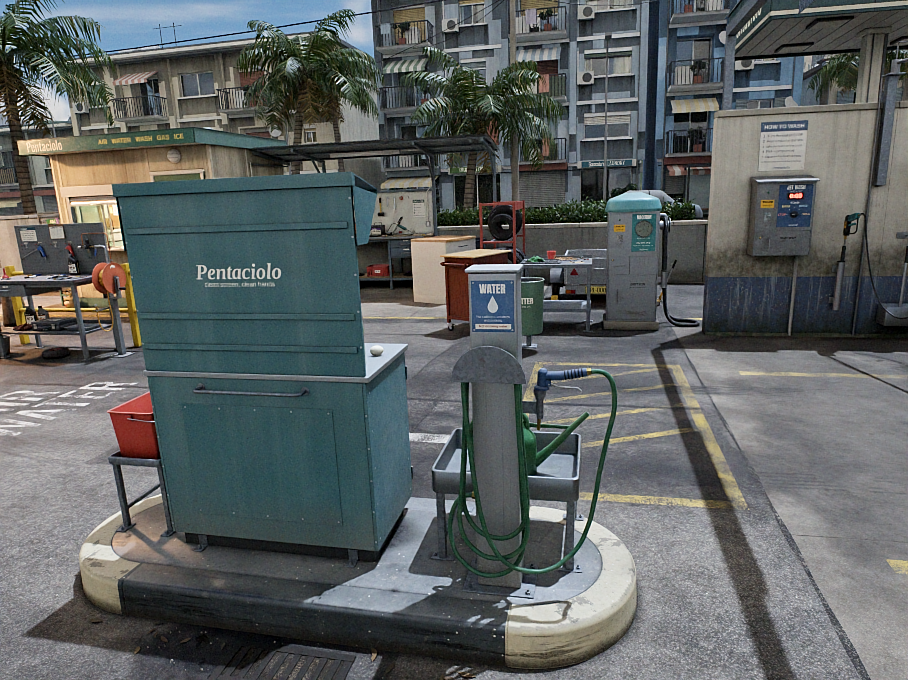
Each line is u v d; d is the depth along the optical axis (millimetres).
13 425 4557
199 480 2475
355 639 2174
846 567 2506
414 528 2663
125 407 2727
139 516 2849
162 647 2206
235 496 2456
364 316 8213
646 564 2592
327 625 2189
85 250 6671
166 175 9003
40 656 2177
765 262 6202
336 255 2115
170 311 2313
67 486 3520
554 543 2508
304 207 2097
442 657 2106
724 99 5969
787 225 5858
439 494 2364
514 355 2008
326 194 2069
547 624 2041
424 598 2197
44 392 5358
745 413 4240
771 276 6222
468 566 2233
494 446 2102
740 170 6047
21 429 4468
